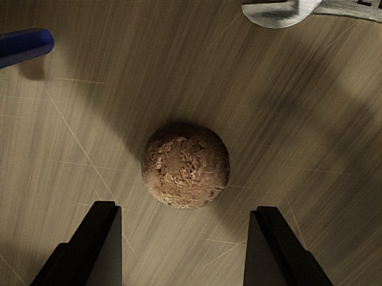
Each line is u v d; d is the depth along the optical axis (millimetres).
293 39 149
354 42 145
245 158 182
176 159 156
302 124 166
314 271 62
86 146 199
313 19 144
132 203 213
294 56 152
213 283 232
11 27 173
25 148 209
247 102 167
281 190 186
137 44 164
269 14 140
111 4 158
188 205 163
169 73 168
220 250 217
